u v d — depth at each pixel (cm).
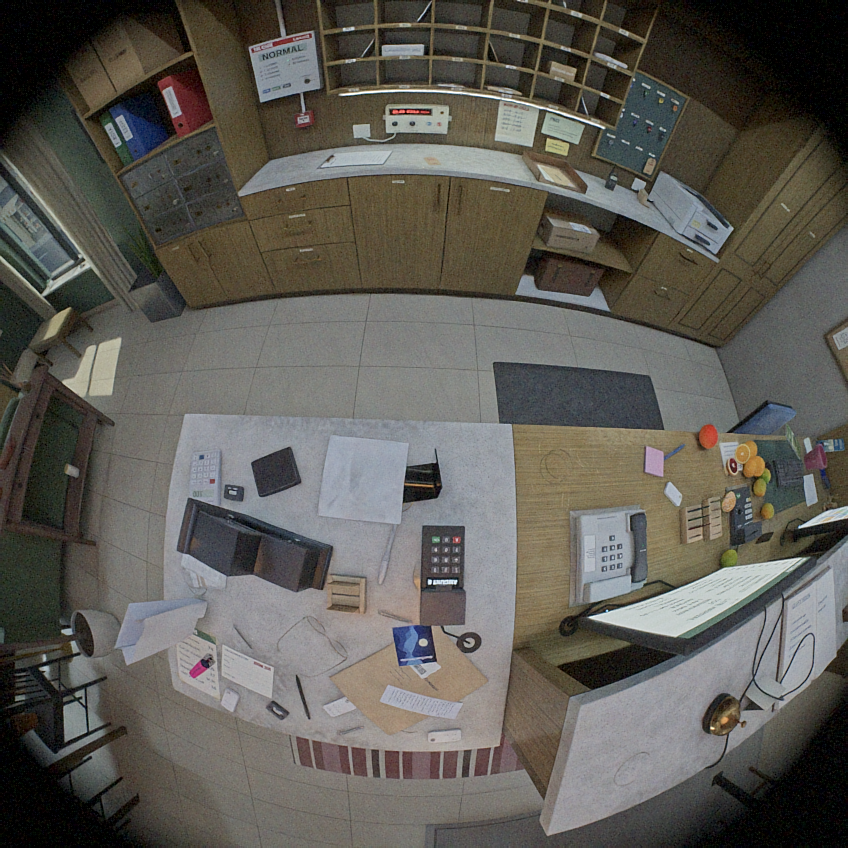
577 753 21.5
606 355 178.6
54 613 75.3
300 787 75.5
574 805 16.4
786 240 65.7
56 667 69.6
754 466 65.4
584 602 58.3
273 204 116.9
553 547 66.0
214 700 46.1
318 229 136.1
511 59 64.1
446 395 164.7
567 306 189.1
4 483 54.5
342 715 49.3
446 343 176.7
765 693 15.6
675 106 55.2
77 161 59.7
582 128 93.5
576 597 60.3
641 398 167.4
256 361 171.4
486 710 50.4
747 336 146.2
